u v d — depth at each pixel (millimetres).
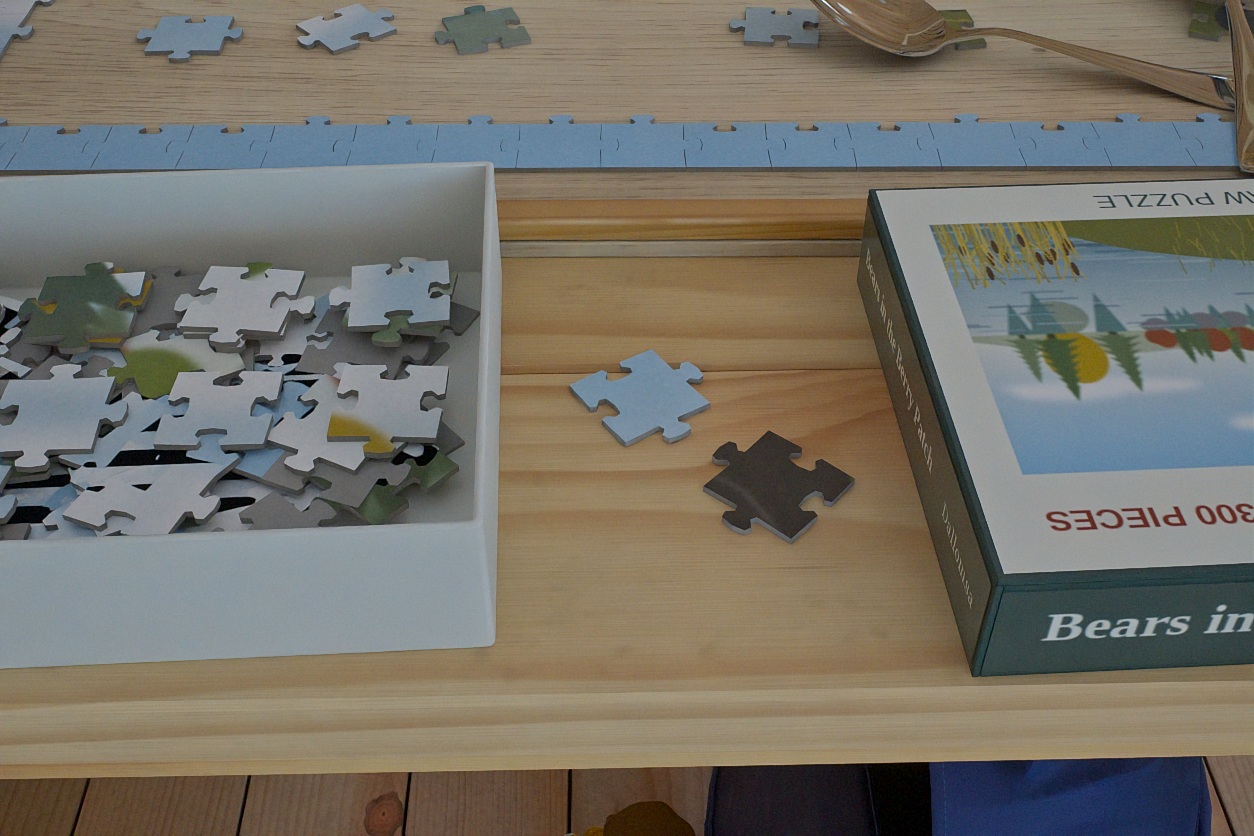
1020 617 341
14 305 455
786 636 368
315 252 472
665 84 571
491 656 363
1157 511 348
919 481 403
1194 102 560
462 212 464
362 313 441
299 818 1137
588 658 362
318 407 414
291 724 357
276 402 415
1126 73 563
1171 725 366
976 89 568
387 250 473
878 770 1166
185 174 449
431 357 446
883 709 358
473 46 591
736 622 371
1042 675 358
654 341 459
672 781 1162
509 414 432
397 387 418
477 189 459
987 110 555
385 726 359
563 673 359
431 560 341
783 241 489
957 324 404
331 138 536
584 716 357
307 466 396
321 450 401
